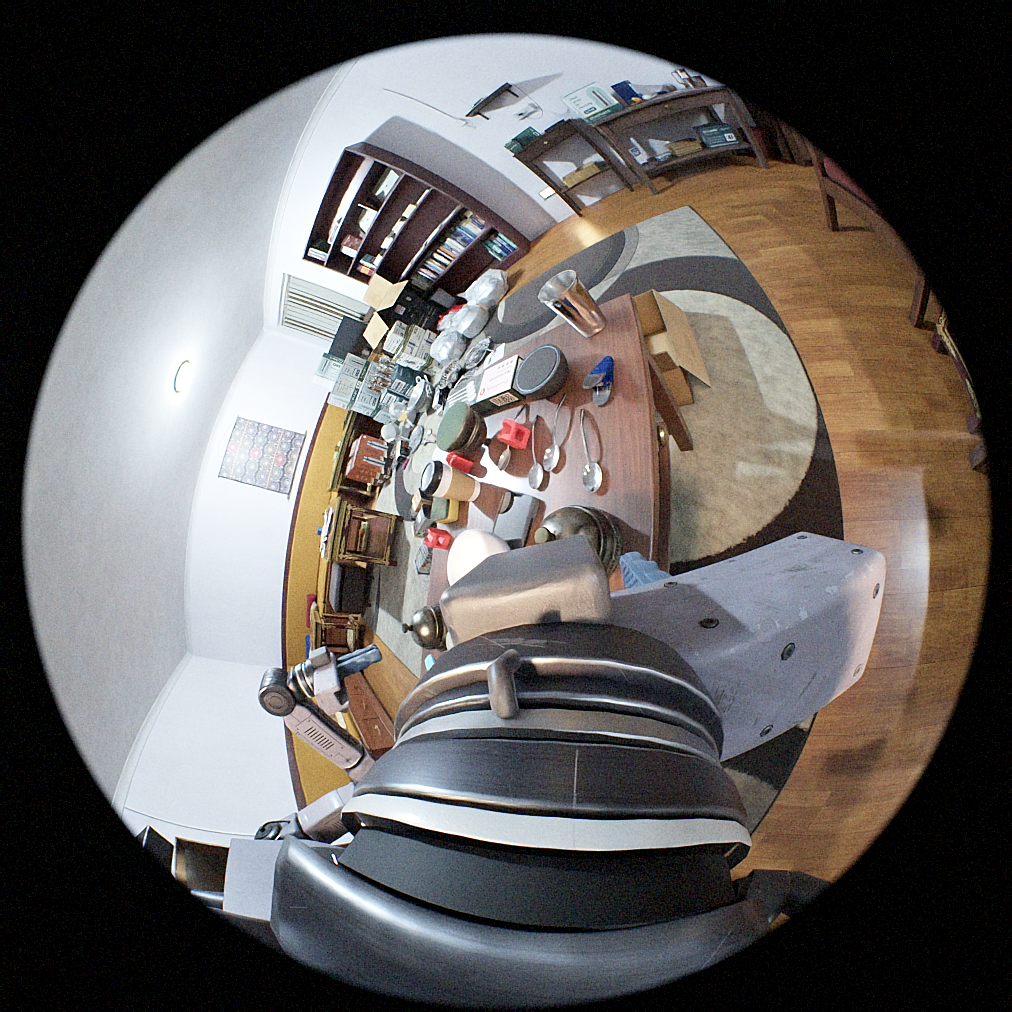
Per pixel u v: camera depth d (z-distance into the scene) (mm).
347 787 341
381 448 2726
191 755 626
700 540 657
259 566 2981
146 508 1023
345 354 3252
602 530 276
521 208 1454
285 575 3207
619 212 1032
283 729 1777
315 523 3568
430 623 468
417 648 1697
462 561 435
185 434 1560
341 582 2319
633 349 320
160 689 885
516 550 76
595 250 1151
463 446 477
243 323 1873
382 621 2266
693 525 680
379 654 413
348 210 1117
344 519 1897
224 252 655
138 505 880
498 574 53
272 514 3162
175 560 1729
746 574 55
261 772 1049
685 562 679
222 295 1072
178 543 1806
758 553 63
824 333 319
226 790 608
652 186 723
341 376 2404
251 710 1764
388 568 2329
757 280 475
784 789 221
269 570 3093
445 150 770
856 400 277
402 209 1386
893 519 196
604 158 687
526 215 1533
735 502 592
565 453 385
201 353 1272
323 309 2705
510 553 73
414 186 1130
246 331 2085
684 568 678
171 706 890
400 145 626
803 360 409
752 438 563
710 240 586
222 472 2539
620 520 305
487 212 1446
